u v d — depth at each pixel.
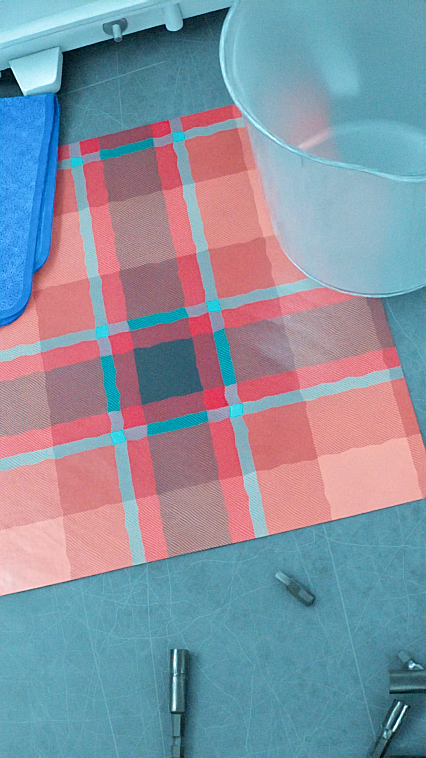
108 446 0.661
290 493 0.634
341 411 0.649
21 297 0.702
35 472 0.661
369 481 0.630
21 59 0.761
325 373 0.660
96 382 0.678
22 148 0.745
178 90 0.757
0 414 0.679
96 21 0.737
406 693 0.570
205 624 0.612
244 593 0.616
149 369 0.676
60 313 0.700
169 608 0.619
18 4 0.719
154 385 0.672
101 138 0.749
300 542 0.623
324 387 0.656
